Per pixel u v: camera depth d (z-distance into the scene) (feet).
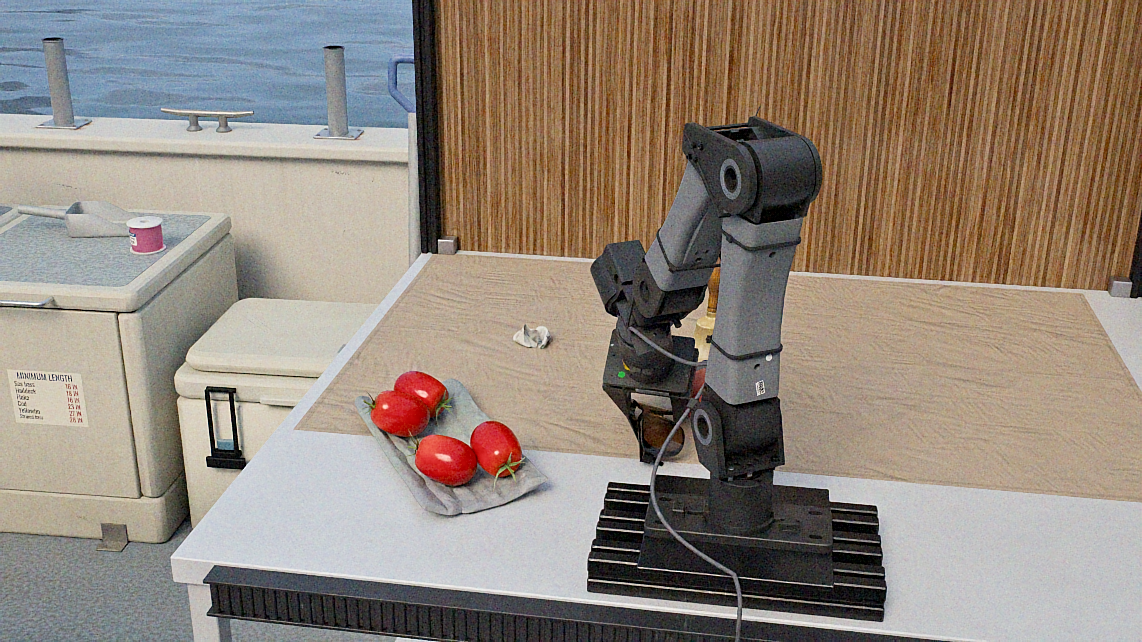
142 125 11.068
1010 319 6.461
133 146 10.674
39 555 9.388
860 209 6.920
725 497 4.167
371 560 4.367
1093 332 6.309
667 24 6.722
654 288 4.424
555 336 6.210
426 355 5.985
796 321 6.414
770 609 4.102
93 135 10.724
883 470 4.981
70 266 9.235
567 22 6.806
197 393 9.106
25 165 10.967
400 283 6.886
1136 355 6.054
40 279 8.980
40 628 8.561
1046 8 6.381
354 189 10.684
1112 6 6.326
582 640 4.102
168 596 8.916
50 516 9.549
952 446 5.172
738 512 4.167
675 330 6.292
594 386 5.680
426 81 6.957
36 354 9.032
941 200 6.828
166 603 8.838
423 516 4.639
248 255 11.031
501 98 7.022
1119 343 6.189
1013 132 6.633
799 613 4.090
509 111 7.042
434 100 7.053
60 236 9.868
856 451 5.126
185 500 9.838
